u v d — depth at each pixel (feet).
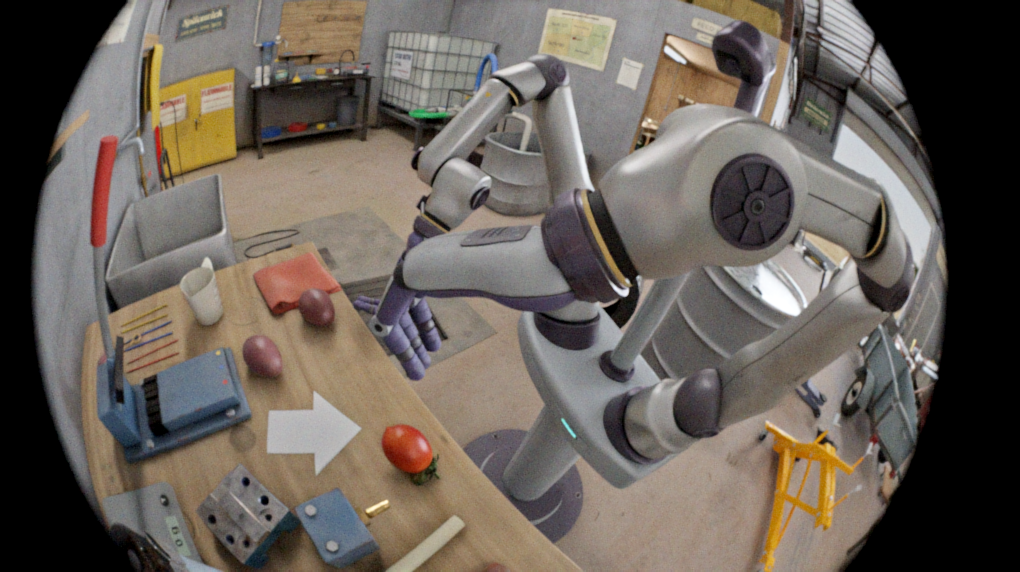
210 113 8.416
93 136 1.135
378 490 1.201
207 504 0.759
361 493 1.171
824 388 6.382
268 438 1.225
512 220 9.771
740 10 5.670
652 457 1.722
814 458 3.564
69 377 0.636
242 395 1.301
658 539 3.470
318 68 11.186
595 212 0.534
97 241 0.547
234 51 8.447
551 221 0.572
